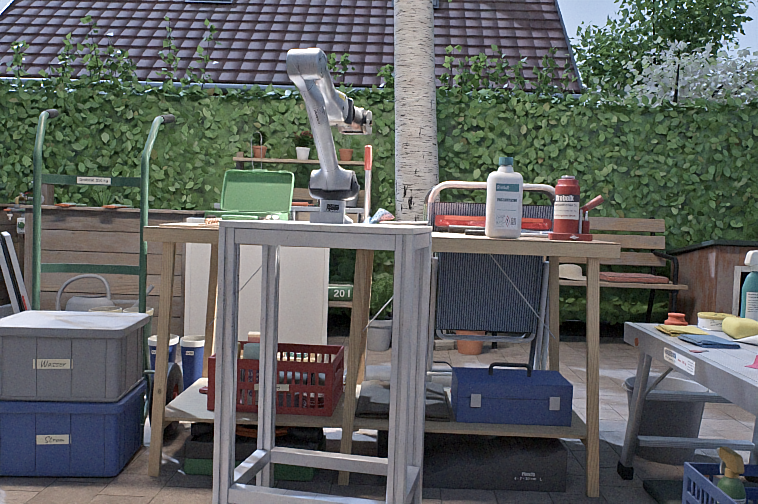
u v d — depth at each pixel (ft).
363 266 6.790
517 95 16.119
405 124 14.336
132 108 16.648
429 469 7.032
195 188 16.626
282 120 16.445
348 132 6.486
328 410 7.192
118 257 13.982
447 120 16.410
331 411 7.194
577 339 15.820
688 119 16.189
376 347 13.650
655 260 15.413
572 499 6.745
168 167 16.685
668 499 6.558
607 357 13.850
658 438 7.270
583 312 16.467
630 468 7.292
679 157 16.270
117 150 16.572
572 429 7.056
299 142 15.676
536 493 6.864
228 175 8.891
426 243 5.967
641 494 6.930
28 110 16.622
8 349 6.715
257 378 7.350
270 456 6.519
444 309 8.975
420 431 6.202
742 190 16.257
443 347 13.976
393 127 16.339
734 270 13.634
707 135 16.173
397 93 14.445
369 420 7.123
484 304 8.948
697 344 6.084
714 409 10.220
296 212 14.411
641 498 6.830
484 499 6.672
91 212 13.957
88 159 16.544
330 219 5.688
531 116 16.242
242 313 12.334
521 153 16.388
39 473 6.785
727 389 5.040
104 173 16.628
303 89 5.104
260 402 6.507
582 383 11.563
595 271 6.716
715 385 5.232
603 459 7.909
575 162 16.243
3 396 6.724
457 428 6.956
